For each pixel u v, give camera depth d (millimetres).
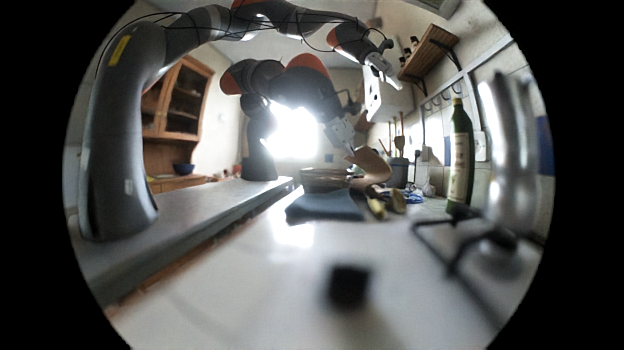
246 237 166
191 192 416
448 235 125
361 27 258
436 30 142
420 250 113
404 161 561
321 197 362
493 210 52
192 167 1001
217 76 1346
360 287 63
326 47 1355
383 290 73
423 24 231
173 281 59
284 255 137
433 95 387
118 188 78
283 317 56
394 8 347
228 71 418
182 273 73
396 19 408
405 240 141
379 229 181
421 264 91
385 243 142
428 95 424
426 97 444
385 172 383
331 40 346
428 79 397
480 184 198
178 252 146
